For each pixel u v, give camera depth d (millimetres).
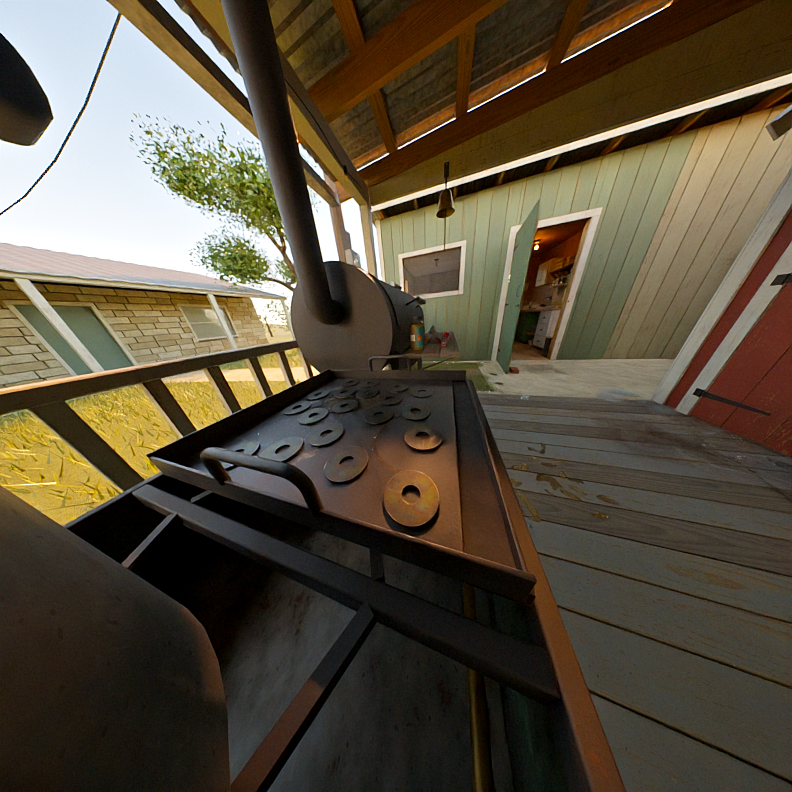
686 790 335
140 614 60
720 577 578
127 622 55
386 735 140
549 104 1078
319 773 130
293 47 824
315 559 117
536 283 4461
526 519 787
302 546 266
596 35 944
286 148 381
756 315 1059
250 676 169
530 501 858
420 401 309
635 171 1986
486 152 1228
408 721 144
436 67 975
